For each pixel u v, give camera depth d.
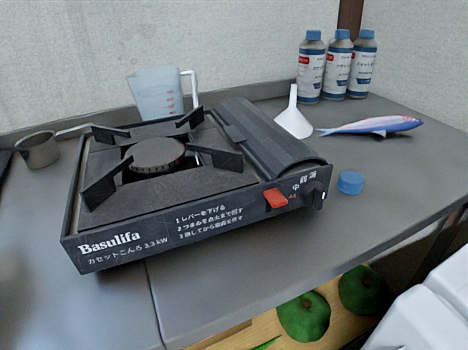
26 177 0.477
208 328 0.256
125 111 0.630
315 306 0.752
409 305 0.260
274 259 0.315
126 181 0.427
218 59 0.682
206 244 0.337
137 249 0.294
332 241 0.334
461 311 0.254
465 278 0.273
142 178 0.432
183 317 0.259
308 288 0.303
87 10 0.509
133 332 0.246
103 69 0.583
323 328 0.714
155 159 0.358
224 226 0.328
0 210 0.398
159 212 0.282
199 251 0.328
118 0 0.524
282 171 0.327
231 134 0.417
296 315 0.724
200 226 0.313
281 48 0.739
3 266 0.306
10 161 0.532
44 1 0.466
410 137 0.560
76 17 0.507
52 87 0.555
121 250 0.286
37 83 0.537
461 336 0.222
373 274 0.820
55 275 0.299
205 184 0.328
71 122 0.589
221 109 0.501
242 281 0.292
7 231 0.358
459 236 0.666
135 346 0.234
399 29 0.684
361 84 0.741
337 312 0.826
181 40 0.621
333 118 0.651
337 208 0.384
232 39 0.670
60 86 0.561
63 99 0.577
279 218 0.372
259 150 0.370
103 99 0.616
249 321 0.781
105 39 0.553
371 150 0.518
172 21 0.591
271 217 0.374
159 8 0.566
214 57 0.676
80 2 0.496
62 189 0.443
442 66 0.605
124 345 0.235
